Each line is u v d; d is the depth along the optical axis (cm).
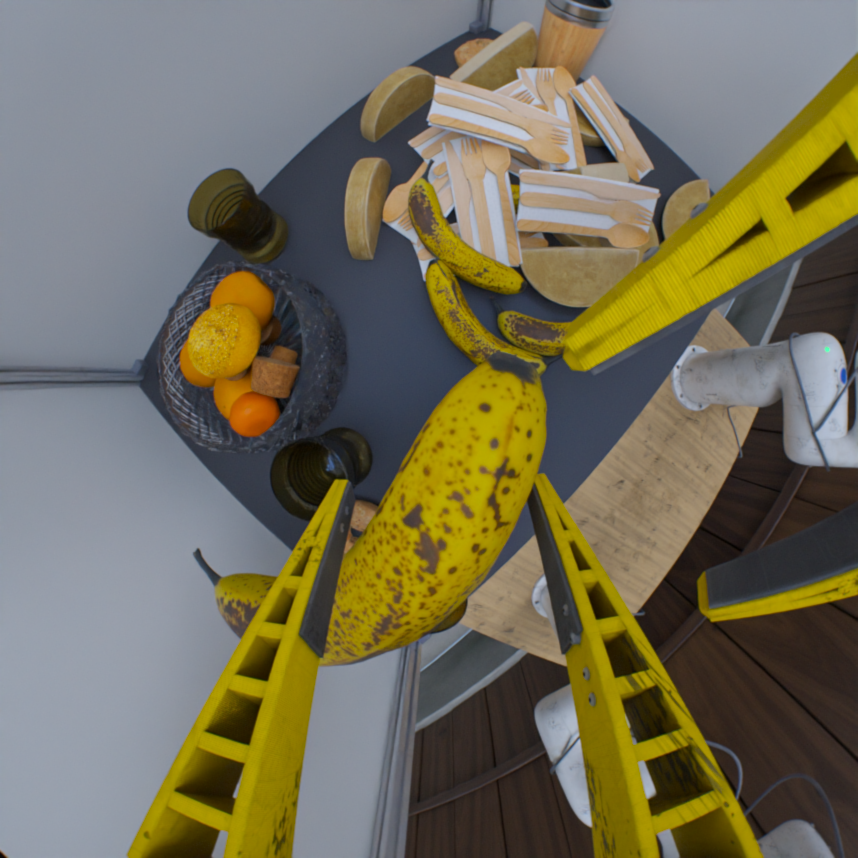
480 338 34.8
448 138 30.5
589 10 17.4
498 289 34.1
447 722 87.4
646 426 54.1
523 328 35.1
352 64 28.1
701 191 29.5
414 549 7.7
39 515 15.7
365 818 15.7
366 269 37.9
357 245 34.6
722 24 11.9
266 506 41.2
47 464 19.2
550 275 34.1
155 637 18.2
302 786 15.8
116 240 23.3
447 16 27.8
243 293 27.9
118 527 22.8
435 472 7.6
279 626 5.5
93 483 23.2
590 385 38.7
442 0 24.4
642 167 34.6
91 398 29.7
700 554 62.2
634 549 56.5
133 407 36.0
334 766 19.2
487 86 32.5
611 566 57.0
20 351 18.8
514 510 8.0
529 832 36.6
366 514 37.8
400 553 7.9
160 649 17.8
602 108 29.8
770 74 13.0
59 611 12.7
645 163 33.7
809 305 63.2
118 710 11.3
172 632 19.9
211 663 20.4
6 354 17.1
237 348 25.4
